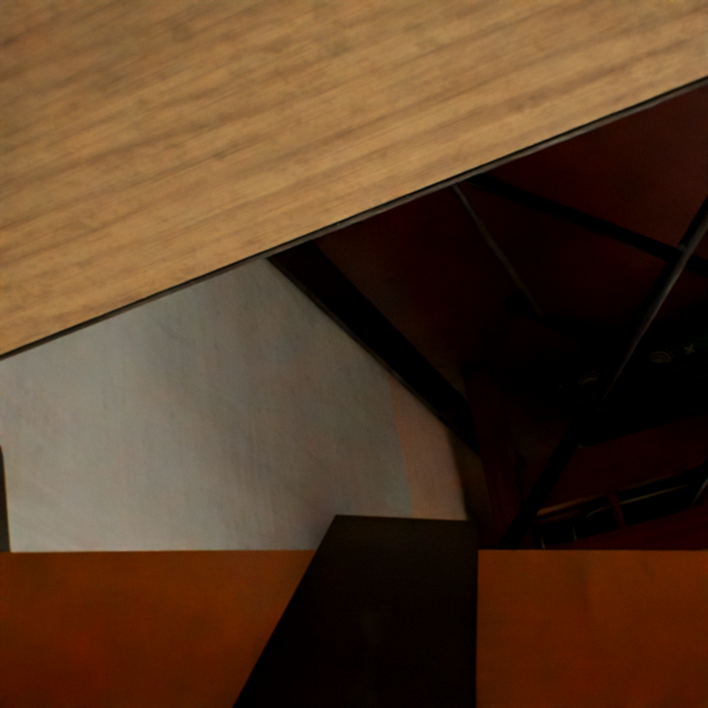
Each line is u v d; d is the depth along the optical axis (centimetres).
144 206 18.1
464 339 185.5
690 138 144.2
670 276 112.3
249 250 19.7
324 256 155.3
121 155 16.9
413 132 17.4
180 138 16.7
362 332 160.4
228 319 120.5
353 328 157.0
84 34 14.6
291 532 117.8
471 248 160.3
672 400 192.4
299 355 137.1
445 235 156.2
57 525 80.3
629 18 15.9
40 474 80.3
